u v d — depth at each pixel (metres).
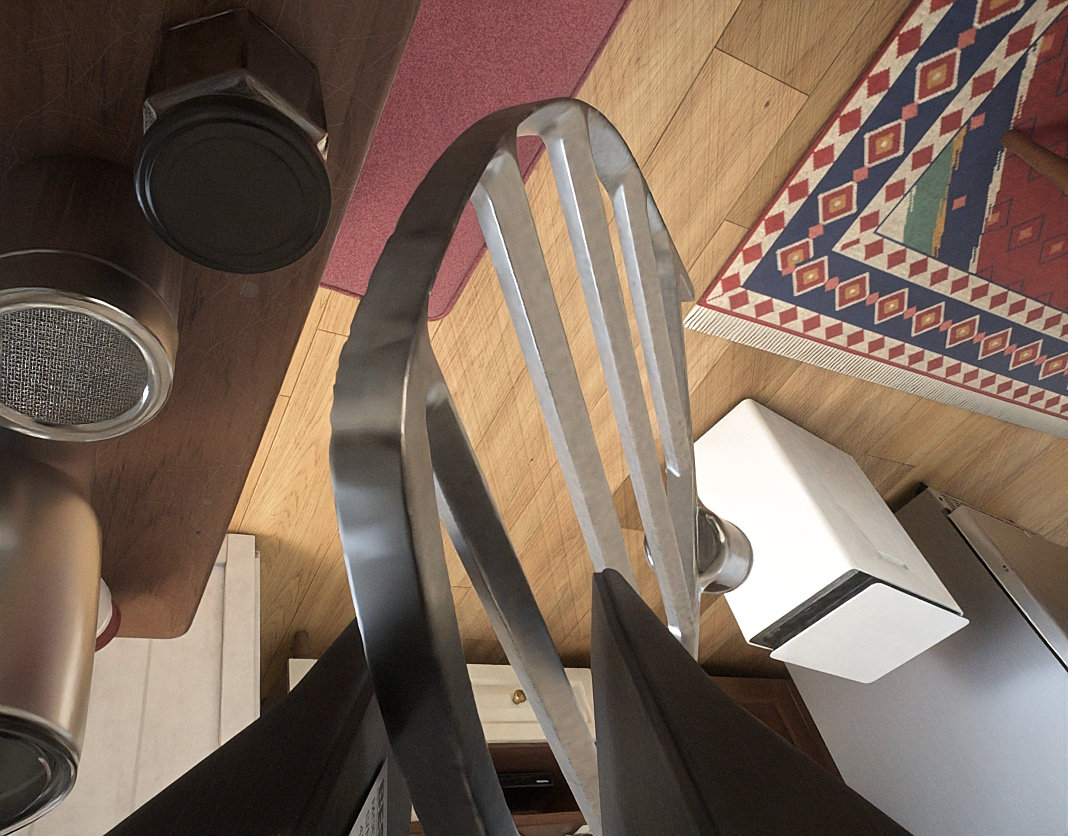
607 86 1.151
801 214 1.383
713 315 1.511
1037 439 2.087
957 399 1.869
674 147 1.244
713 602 2.309
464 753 0.062
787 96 1.228
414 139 0.654
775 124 1.257
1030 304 1.690
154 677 1.361
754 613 1.506
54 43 0.298
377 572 0.057
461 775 0.062
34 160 0.323
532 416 1.592
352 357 0.058
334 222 0.371
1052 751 1.687
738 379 1.656
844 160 1.326
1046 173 1.292
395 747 0.063
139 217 0.317
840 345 1.643
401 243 0.065
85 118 0.317
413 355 0.057
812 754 2.374
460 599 1.995
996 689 1.792
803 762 0.054
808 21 1.154
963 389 1.847
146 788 1.238
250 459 0.464
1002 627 1.815
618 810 0.073
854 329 1.619
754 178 1.319
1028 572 1.868
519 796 2.058
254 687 1.453
